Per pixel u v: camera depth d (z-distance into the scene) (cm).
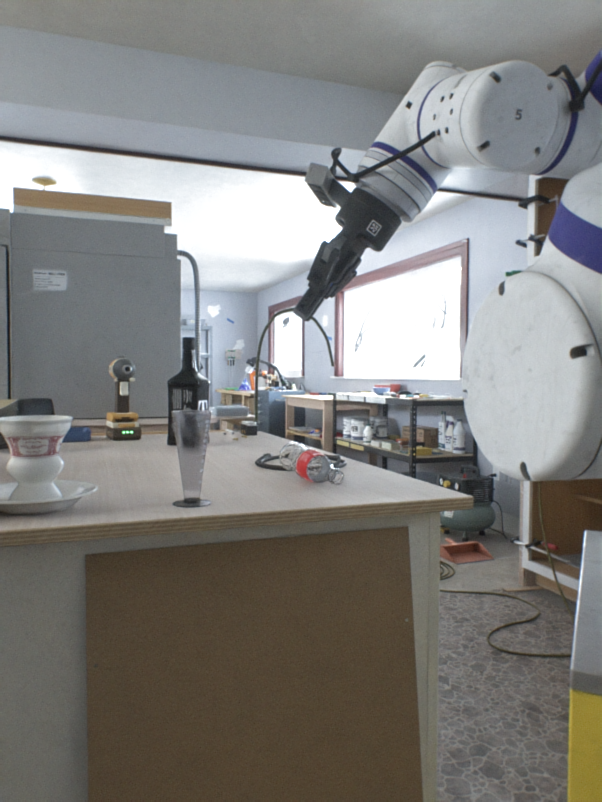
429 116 69.0
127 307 224.8
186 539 82.0
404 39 248.6
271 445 157.1
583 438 41.2
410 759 89.1
